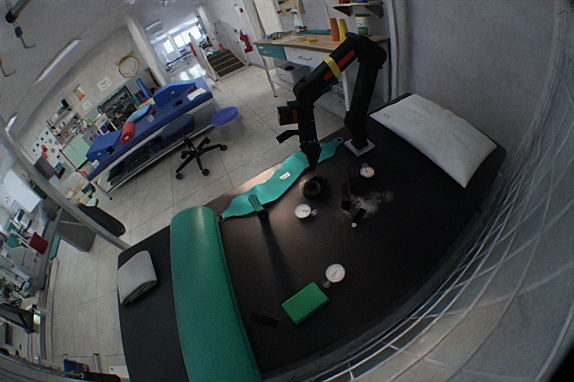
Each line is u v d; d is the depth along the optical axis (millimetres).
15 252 272
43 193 4346
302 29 1600
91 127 2489
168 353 390
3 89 761
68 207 639
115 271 1335
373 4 814
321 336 365
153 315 493
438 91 908
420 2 620
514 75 363
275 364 338
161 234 743
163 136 1631
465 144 484
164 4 3256
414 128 612
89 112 3895
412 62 971
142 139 1984
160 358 376
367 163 679
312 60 1258
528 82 298
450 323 225
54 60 1660
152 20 4439
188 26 11943
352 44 443
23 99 1631
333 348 671
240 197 749
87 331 896
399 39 944
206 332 358
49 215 557
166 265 631
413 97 731
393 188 578
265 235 616
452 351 132
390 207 540
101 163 1896
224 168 1826
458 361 98
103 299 1138
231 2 2878
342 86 1437
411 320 477
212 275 488
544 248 81
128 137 1964
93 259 1516
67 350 694
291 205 665
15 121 1874
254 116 2336
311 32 1479
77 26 1459
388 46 1066
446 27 591
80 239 1536
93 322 968
